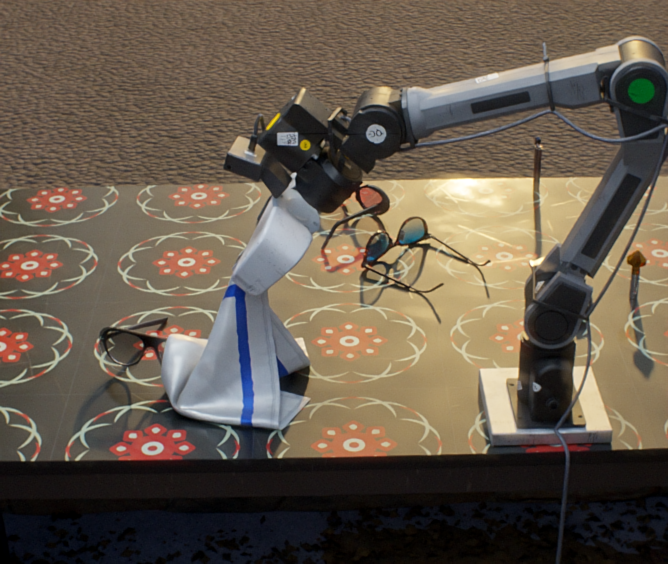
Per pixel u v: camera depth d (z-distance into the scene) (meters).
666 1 5.796
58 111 4.673
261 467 1.468
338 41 5.316
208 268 1.864
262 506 2.622
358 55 5.155
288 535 2.565
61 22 5.640
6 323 1.735
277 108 4.651
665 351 1.645
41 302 1.785
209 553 2.520
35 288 1.820
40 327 1.725
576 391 1.527
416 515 2.609
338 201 1.418
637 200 1.369
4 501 2.617
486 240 1.928
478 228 1.964
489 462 1.468
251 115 4.595
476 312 1.741
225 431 1.508
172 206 2.051
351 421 1.522
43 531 2.582
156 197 2.082
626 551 2.499
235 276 1.405
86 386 1.596
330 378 1.604
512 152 4.265
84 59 5.183
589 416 1.490
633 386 1.575
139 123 4.549
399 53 5.170
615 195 1.365
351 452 1.468
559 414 1.468
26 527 2.593
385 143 1.362
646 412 1.525
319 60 5.109
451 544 2.511
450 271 1.844
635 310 1.738
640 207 2.021
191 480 1.488
